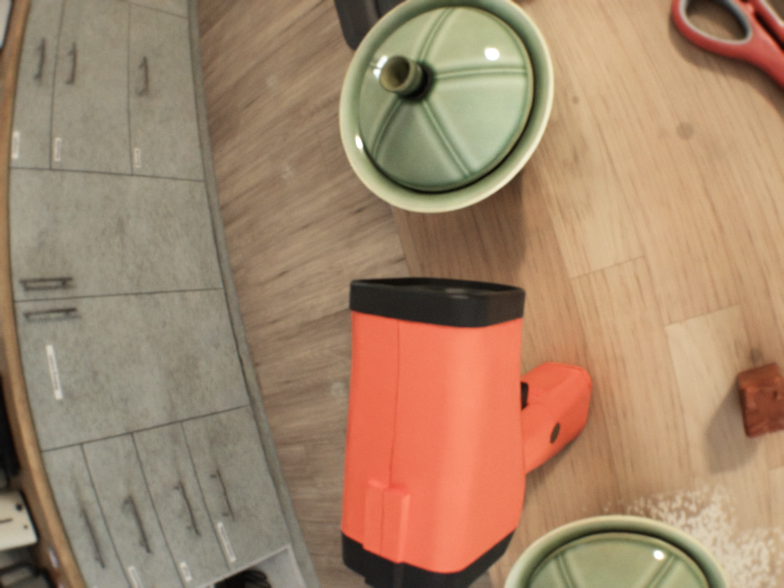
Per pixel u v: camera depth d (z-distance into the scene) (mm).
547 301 269
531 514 277
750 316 208
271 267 1696
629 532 195
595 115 247
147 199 1515
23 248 1119
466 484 129
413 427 132
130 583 1085
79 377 1182
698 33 200
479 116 208
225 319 1662
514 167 210
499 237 282
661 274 234
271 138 1676
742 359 211
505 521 157
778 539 194
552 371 250
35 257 1148
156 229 1521
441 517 129
